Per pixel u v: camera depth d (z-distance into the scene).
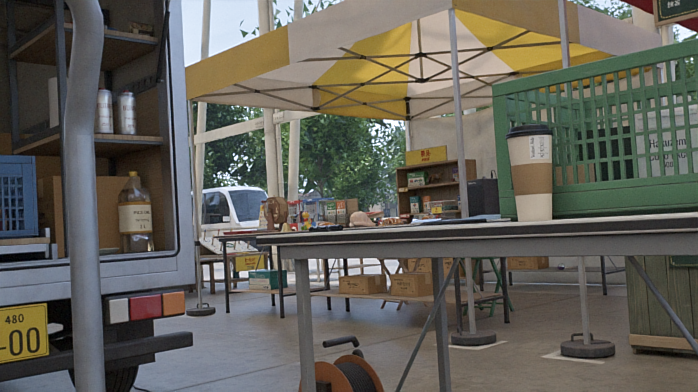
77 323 0.585
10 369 2.068
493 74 6.874
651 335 3.239
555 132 1.459
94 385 0.584
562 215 1.223
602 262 5.695
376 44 6.848
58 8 2.304
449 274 1.610
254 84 6.689
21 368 2.090
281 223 5.865
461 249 1.233
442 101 7.848
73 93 0.584
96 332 0.589
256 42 5.339
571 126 1.197
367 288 4.970
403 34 6.922
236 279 8.308
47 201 2.502
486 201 4.362
